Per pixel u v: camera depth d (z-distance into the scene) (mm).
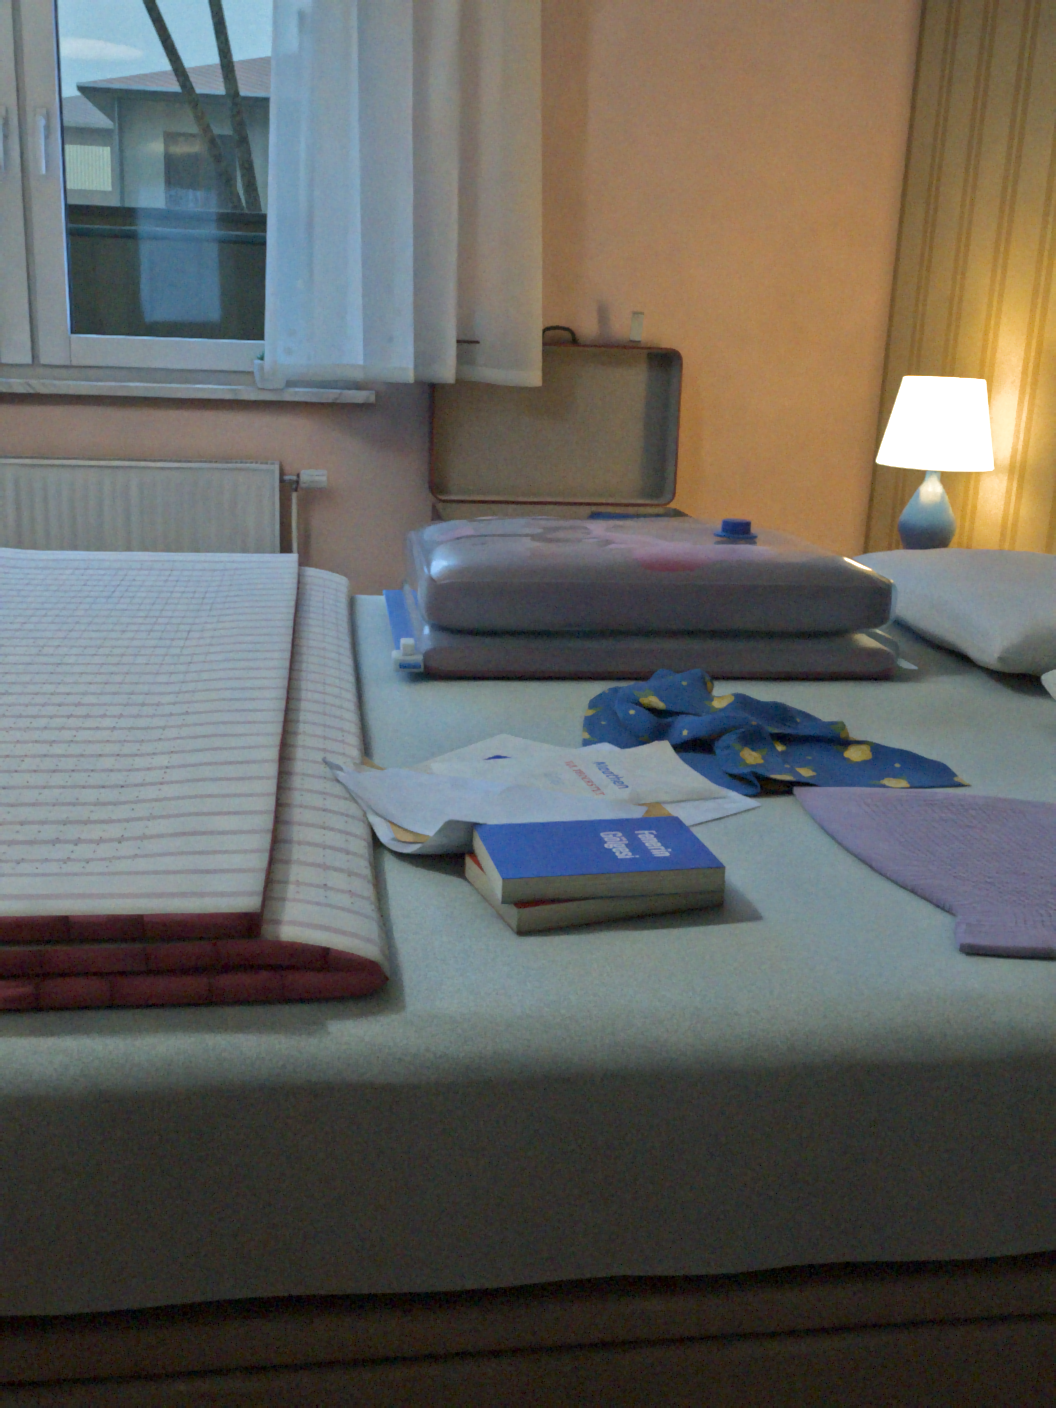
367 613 2264
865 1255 1031
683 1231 999
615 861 1133
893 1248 1031
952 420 2902
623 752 1556
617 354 3554
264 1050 939
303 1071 937
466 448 3554
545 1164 970
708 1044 978
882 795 1435
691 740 1616
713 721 1556
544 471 3595
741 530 2085
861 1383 1068
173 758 1290
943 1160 1013
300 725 1487
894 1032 1001
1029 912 1159
